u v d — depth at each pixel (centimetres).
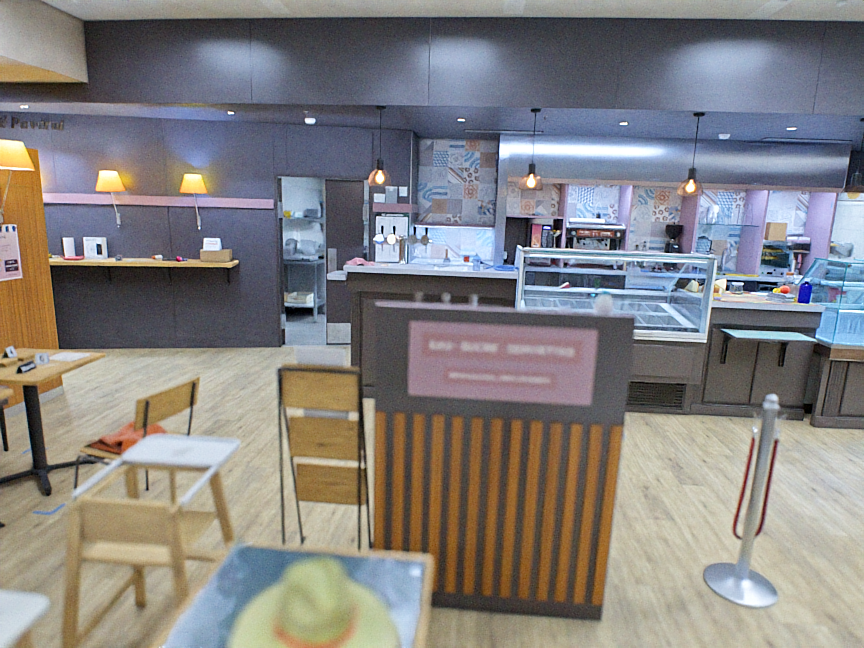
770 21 425.4
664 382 458.3
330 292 660.2
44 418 420.7
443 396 215.5
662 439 420.7
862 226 812.9
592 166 625.9
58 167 577.3
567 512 219.7
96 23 479.4
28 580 241.3
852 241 833.9
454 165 695.8
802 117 458.2
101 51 483.9
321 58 466.1
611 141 618.3
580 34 441.7
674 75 440.5
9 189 410.4
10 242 413.8
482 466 220.0
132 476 207.2
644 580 256.5
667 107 445.9
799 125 497.0
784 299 451.9
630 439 419.0
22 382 288.0
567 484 217.3
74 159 578.2
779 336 433.6
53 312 461.1
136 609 227.1
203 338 638.5
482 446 218.3
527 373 210.1
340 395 232.8
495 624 226.4
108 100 492.2
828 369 444.3
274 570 145.2
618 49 441.0
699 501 329.9
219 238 618.5
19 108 539.7
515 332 207.3
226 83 478.4
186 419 429.4
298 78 471.4
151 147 587.9
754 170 611.1
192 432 405.6
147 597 234.4
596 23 438.8
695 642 219.1
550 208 696.0
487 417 215.6
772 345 459.1
